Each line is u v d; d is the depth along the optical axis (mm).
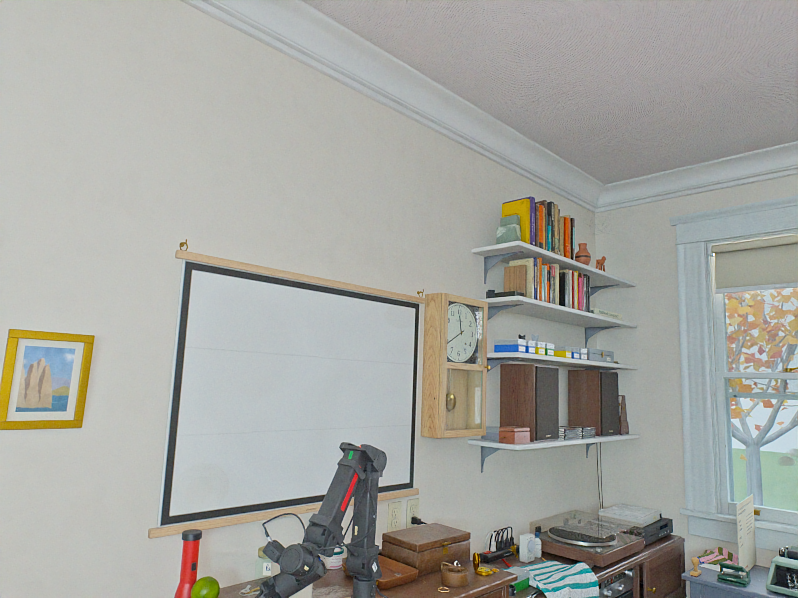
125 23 1559
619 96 2368
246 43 1831
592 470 3269
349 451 1490
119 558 1445
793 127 2582
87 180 1459
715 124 2582
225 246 1723
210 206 1698
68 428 1374
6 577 1275
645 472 3133
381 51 2093
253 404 1732
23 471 1313
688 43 1993
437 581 1720
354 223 2104
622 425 3088
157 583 1507
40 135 1391
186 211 1643
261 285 1784
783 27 1887
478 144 2666
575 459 3139
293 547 1281
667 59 2093
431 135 2463
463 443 2458
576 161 3060
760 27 1892
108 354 1463
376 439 2079
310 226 1958
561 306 2639
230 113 1770
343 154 2091
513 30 1957
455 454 2415
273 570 1539
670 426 3072
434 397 2244
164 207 1598
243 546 1690
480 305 2449
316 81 2026
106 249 1479
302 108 1972
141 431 1507
